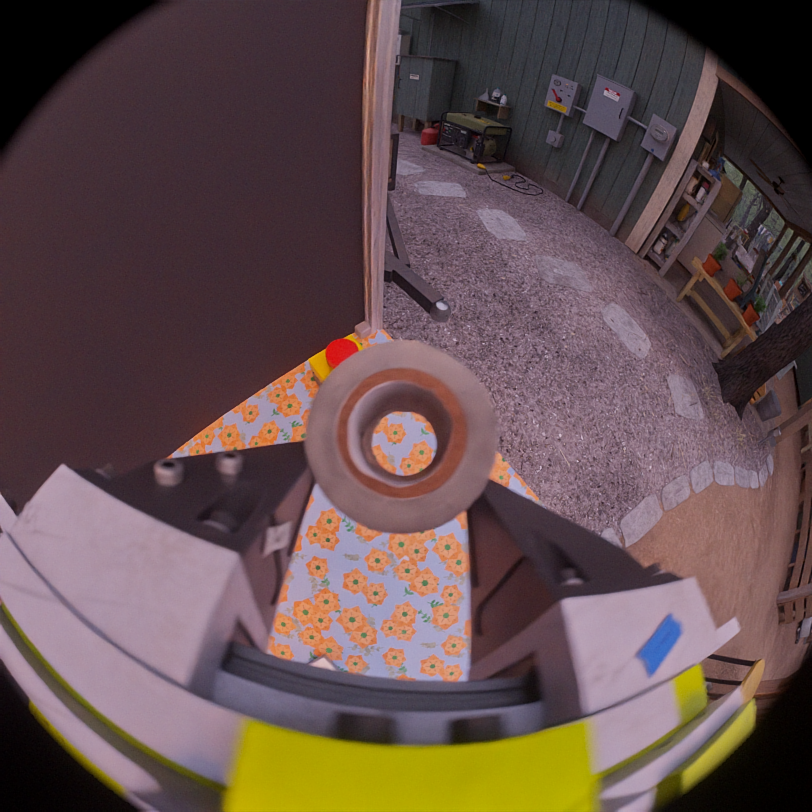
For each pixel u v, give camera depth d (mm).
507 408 1379
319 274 339
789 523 1063
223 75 93
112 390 232
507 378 1448
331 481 75
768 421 1561
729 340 1655
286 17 66
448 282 1704
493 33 1306
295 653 284
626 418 1406
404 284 1152
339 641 297
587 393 1451
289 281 317
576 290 1806
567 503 1203
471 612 67
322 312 395
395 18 92
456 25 1409
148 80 54
